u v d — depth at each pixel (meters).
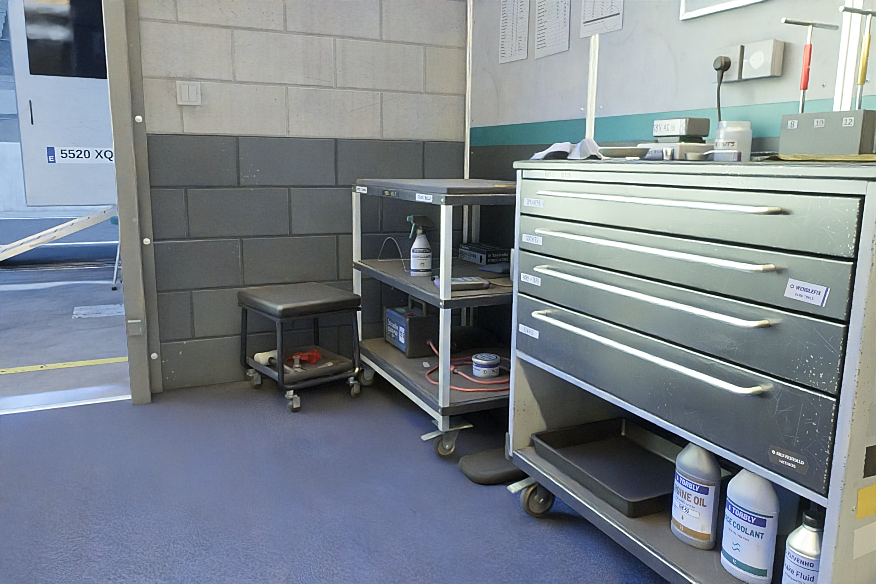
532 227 1.635
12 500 1.846
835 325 0.957
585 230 1.451
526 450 1.793
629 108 2.110
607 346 1.411
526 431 1.809
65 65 4.706
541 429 1.829
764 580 1.220
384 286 3.053
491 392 2.185
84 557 1.588
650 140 2.038
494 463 2.045
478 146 2.990
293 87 2.740
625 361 1.363
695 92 1.870
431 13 2.931
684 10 1.863
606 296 1.403
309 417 2.466
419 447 2.221
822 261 0.968
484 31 2.877
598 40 2.221
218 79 2.615
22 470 2.023
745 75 1.667
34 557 1.585
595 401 1.893
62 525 1.724
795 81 1.597
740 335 1.105
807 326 0.996
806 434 1.009
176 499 1.863
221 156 2.666
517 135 2.698
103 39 4.787
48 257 6.272
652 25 1.999
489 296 2.064
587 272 1.455
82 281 5.091
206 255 2.706
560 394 1.836
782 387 1.041
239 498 1.873
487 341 2.684
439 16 2.948
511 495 1.909
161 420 2.421
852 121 1.298
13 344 3.370
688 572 1.266
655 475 1.652
